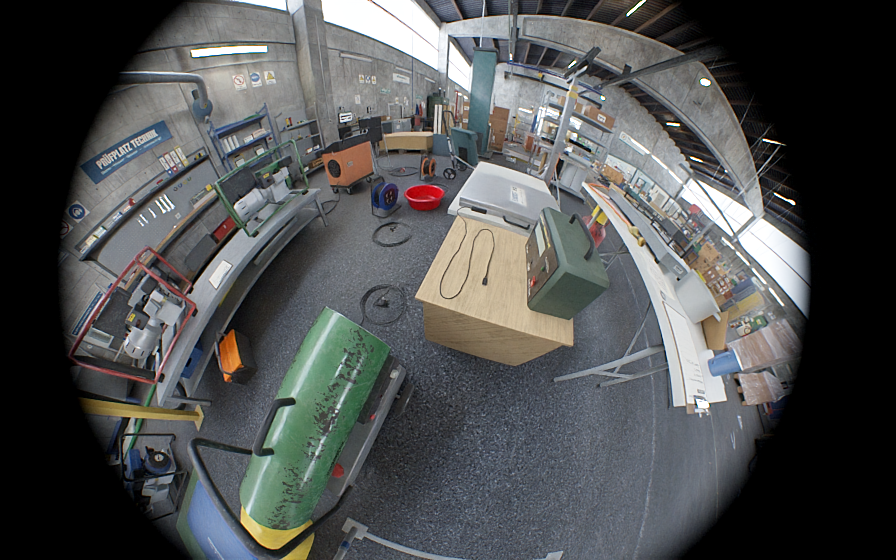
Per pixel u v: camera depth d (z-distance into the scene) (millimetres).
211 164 757
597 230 1000
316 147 2498
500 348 661
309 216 1292
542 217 501
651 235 330
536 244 530
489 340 629
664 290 225
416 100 4982
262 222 847
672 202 1928
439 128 2533
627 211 489
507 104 9696
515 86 7732
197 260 889
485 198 818
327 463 205
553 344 489
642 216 408
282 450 155
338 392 304
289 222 1261
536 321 489
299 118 1827
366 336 395
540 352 572
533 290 477
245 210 729
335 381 309
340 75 1801
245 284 817
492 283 574
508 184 984
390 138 2833
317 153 2822
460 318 564
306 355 319
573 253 356
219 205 1213
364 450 384
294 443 180
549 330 468
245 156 1290
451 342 800
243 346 638
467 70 7379
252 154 1401
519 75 6457
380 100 3480
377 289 1083
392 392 550
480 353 797
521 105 9210
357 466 342
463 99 9359
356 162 1640
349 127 2738
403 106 4480
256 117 905
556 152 1105
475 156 1879
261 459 115
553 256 384
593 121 1122
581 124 7682
